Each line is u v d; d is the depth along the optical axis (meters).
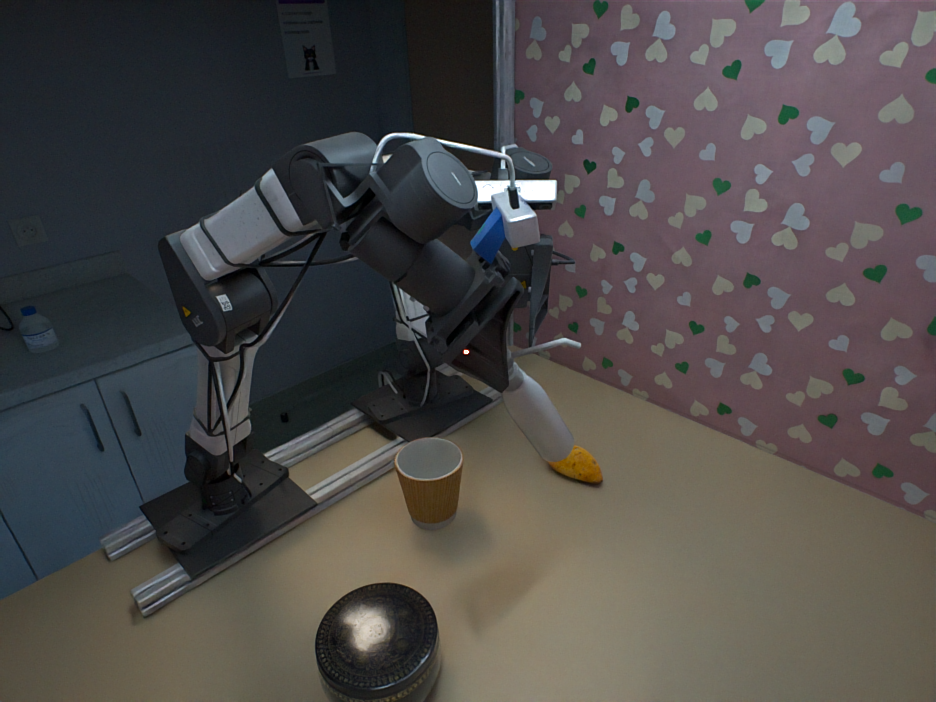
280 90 2.256
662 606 0.785
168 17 1.934
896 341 0.844
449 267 0.536
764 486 0.974
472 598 0.805
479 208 0.669
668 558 0.853
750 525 0.902
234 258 0.619
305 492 0.945
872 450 0.922
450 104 2.261
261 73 2.189
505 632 0.759
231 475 0.801
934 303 0.796
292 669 0.727
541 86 1.106
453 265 0.539
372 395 1.184
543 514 0.936
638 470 1.018
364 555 0.877
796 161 0.850
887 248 0.811
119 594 0.833
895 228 0.796
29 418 1.478
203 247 0.628
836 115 0.797
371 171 0.519
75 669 0.739
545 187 0.653
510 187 0.515
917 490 0.897
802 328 0.929
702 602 0.788
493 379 0.595
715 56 0.876
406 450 0.921
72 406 1.537
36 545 1.592
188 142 2.096
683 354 1.097
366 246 0.511
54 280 1.941
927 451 0.868
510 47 1.110
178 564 0.836
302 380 2.762
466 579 0.833
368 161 0.526
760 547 0.865
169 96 2.009
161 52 1.952
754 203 0.911
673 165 0.980
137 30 1.889
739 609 0.777
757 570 0.830
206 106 2.098
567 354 1.308
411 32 2.272
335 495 0.972
